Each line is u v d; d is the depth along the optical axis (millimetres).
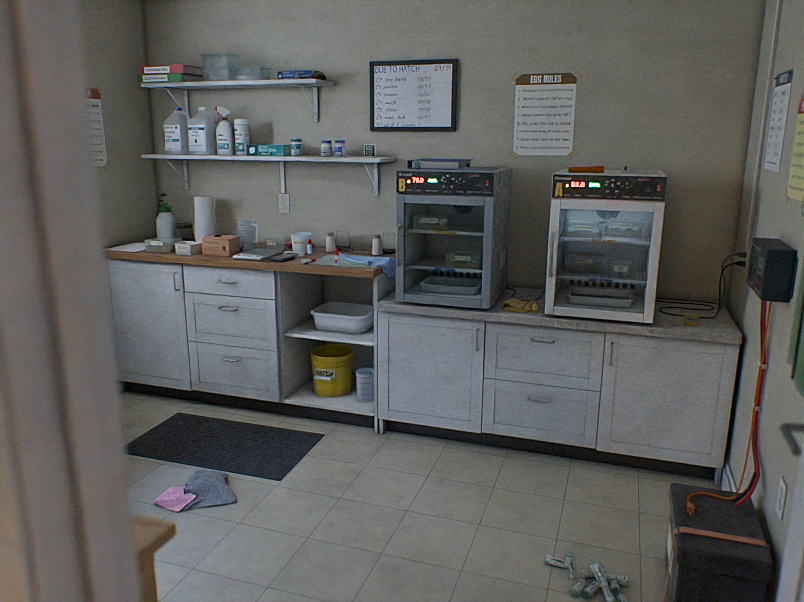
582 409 3030
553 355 3016
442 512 2721
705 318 2968
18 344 570
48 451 610
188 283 3576
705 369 2815
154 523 1345
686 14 3035
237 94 3856
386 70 3527
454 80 3420
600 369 2957
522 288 3537
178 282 3590
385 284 3357
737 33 2988
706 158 3145
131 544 731
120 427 706
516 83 3342
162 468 3068
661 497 2842
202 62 3882
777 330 2228
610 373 2946
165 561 2398
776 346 2223
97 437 653
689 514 2159
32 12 543
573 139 3318
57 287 591
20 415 578
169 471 3041
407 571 2351
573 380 3009
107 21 3672
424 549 2477
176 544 2499
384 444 3320
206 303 3564
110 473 690
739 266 3027
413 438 3387
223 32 3795
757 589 1949
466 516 2694
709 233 3215
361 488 2904
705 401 2845
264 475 3004
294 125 3786
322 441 3349
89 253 638
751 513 2165
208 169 4034
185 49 3898
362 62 3574
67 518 639
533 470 3068
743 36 2983
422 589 2258
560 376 3024
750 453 2473
